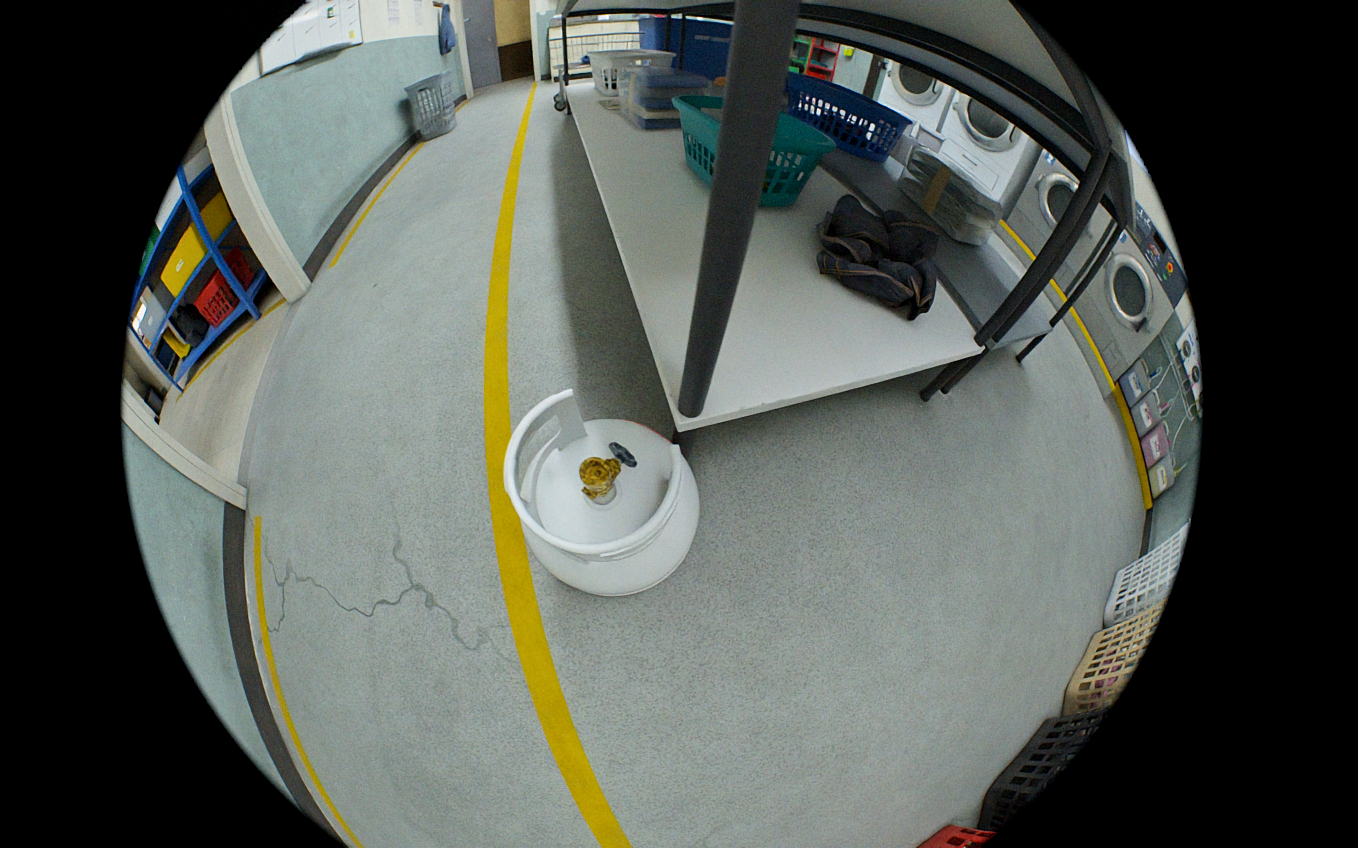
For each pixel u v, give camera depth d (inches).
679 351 18.89
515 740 14.97
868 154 40.86
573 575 15.41
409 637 17.72
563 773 13.93
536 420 14.40
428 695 15.56
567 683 17.90
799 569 22.38
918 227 22.67
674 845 10.19
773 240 24.78
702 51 63.27
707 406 17.35
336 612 17.01
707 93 57.98
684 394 15.56
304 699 10.44
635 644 19.67
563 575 15.60
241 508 17.79
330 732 9.63
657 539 16.05
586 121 40.79
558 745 15.24
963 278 26.62
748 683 18.32
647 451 18.09
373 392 27.66
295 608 15.64
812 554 22.90
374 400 27.24
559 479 16.88
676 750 15.62
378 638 16.99
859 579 21.82
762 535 23.61
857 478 25.83
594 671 18.52
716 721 16.86
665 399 28.59
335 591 17.95
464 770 12.45
